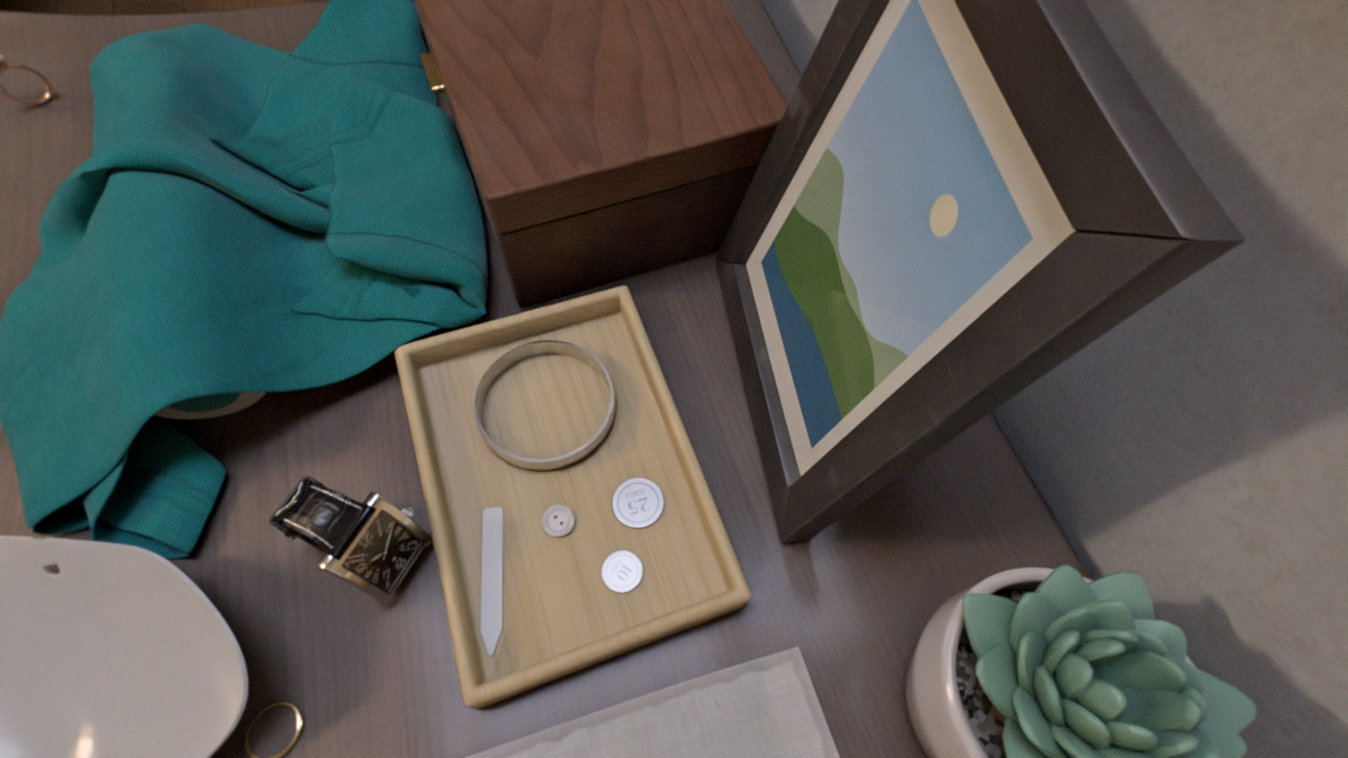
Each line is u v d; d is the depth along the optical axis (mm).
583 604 308
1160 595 304
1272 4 217
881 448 246
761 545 325
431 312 355
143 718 286
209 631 279
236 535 325
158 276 322
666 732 289
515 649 299
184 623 286
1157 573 302
